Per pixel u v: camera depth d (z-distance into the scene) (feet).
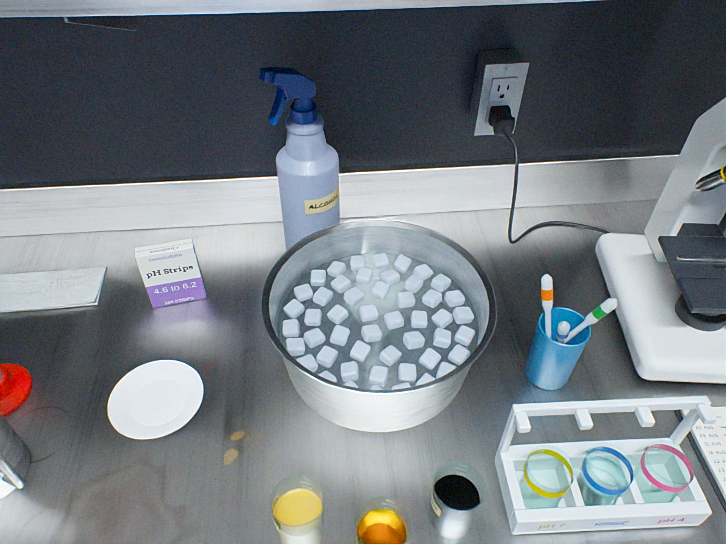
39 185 2.934
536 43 2.702
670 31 2.729
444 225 3.207
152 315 2.747
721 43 2.798
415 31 2.606
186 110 2.764
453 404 2.429
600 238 2.942
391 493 2.167
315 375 2.075
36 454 2.266
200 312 2.762
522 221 3.235
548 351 2.314
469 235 3.152
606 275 2.826
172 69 2.621
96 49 2.530
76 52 2.532
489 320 2.259
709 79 2.926
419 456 2.269
